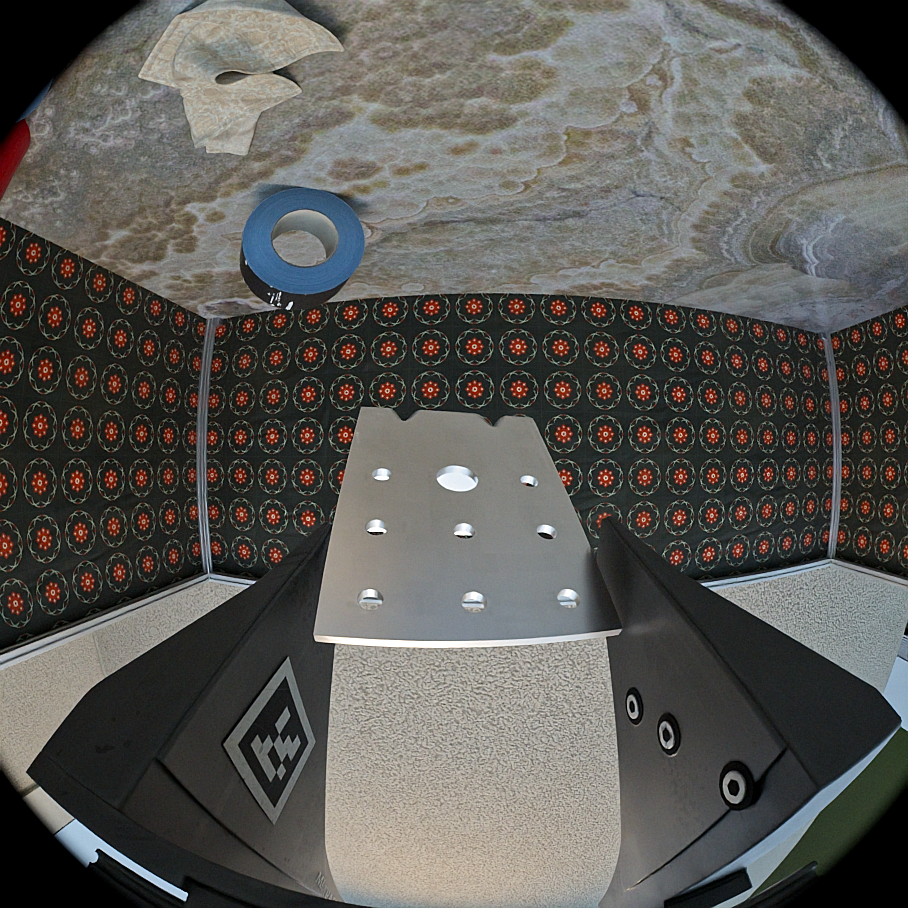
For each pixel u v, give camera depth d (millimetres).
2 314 226
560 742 784
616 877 50
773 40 91
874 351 517
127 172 241
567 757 781
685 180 330
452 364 741
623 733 67
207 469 768
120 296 474
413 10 147
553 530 97
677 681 51
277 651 58
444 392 741
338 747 829
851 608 709
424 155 339
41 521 329
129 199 289
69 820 355
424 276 660
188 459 724
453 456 117
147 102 161
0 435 252
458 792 802
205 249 467
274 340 761
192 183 309
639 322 722
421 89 240
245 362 765
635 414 721
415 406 744
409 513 95
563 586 81
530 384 733
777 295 564
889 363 472
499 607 75
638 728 61
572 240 518
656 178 340
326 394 754
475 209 451
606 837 762
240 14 106
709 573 708
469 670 803
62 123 115
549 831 779
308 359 756
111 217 305
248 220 342
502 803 792
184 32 103
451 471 114
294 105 237
